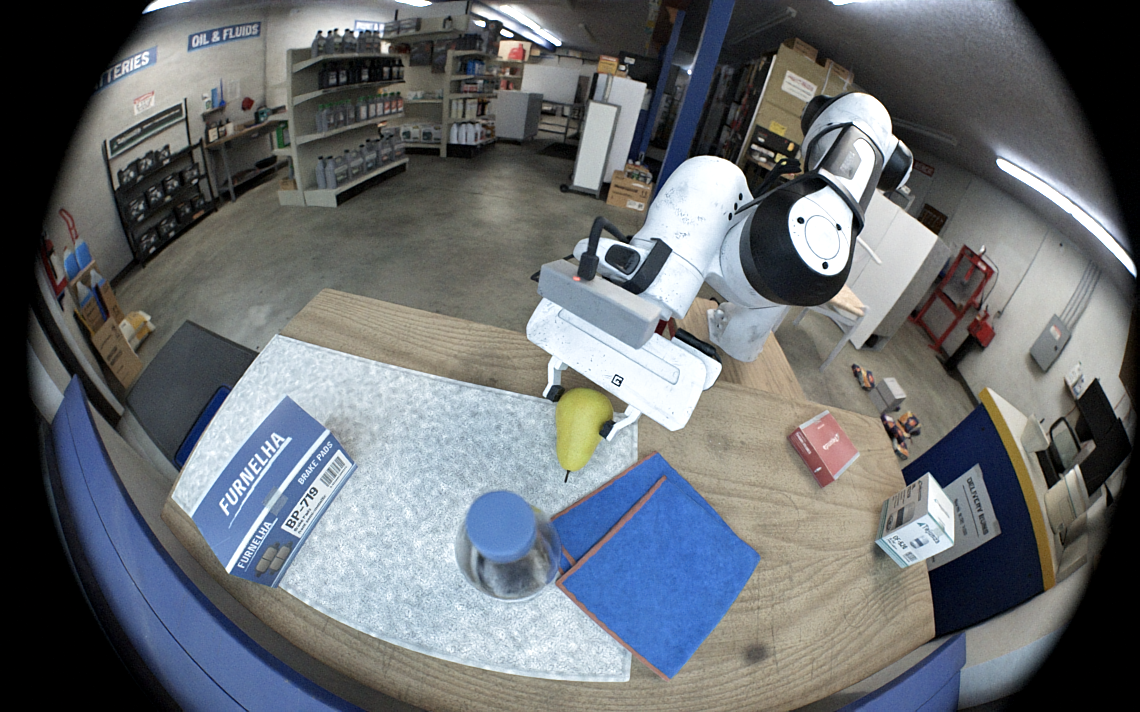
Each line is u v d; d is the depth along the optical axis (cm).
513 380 43.0
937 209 295.5
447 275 172.4
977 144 129.5
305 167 195.5
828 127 24.1
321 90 142.5
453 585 23.7
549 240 223.2
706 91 106.6
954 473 46.6
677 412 29.3
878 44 122.8
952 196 256.8
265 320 119.9
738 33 286.9
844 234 19.2
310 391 33.5
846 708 12.3
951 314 279.8
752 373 80.9
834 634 22.3
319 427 23.6
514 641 21.2
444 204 243.6
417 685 15.9
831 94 224.6
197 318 104.9
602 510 31.9
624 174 287.0
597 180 296.1
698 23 309.7
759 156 302.3
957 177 236.6
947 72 78.4
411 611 20.8
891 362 220.8
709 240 28.9
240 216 193.8
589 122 255.7
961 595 26.8
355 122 205.1
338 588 19.8
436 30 240.3
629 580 26.5
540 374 44.6
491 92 350.2
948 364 262.0
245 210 203.6
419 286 161.2
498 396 40.2
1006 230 160.1
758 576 28.7
